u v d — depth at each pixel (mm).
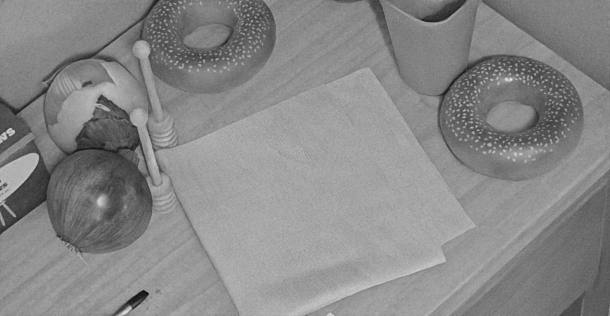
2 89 1240
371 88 1220
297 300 1106
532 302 1239
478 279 1130
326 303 1104
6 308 1133
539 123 1154
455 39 1154
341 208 1155
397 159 1177
